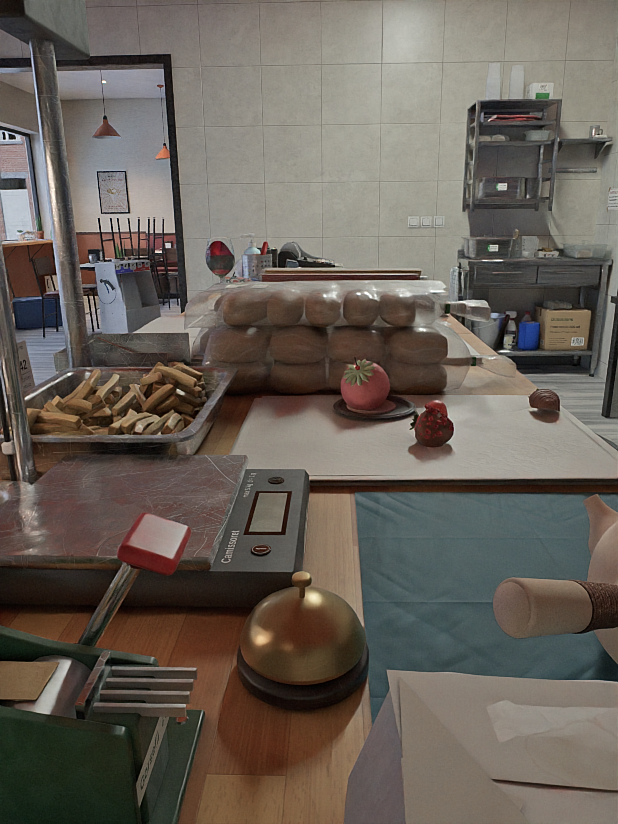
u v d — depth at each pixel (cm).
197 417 70.4
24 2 74.8
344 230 488.7
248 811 30.5
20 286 860.0
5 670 29.9
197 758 33.5
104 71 766.3
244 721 36.0
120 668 30.3
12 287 838.5
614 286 450.0
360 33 448.1
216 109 465.9
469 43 447.8
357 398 87.2
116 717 27.7
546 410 89.4
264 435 80.5
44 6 79.9
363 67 454.6
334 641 37.0
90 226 993.5
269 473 62.0
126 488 55.5
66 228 91.4
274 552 47.3
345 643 37.3
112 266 537.5
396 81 456.6
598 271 451.3
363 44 450.2
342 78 457.1
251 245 272.9
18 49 457.9
